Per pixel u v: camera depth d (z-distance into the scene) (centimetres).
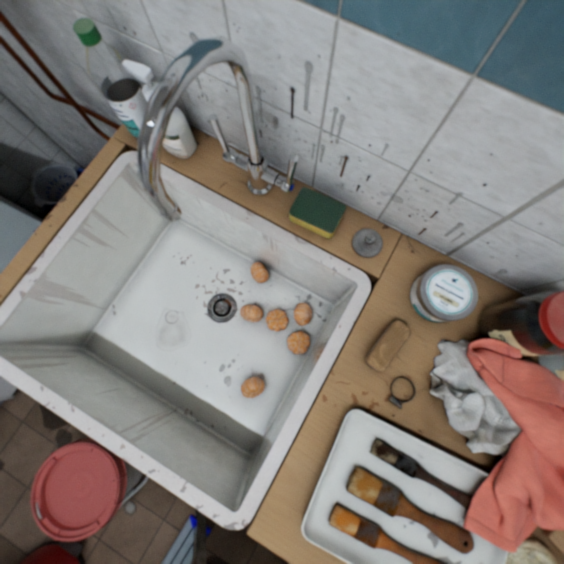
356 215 58.2
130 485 117.2
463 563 45.2
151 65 52.1
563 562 45.5
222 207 59.0
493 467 48.4
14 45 73.2
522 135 30.7
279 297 80.1
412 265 56.0
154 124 27.0
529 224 40.2
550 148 30.4
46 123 121.0
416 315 53.9
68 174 135.4
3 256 99.1
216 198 59.4
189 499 47.6
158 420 63.0
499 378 45.7
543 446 43.0
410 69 30.6
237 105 49.6
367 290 55.3
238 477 58.9
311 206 55.1
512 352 46.7
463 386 49.5
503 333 46.6
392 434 49.0
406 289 55.0
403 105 34.5
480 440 46.1
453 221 47.4
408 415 50.1
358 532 45.0
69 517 104.3
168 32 43.3
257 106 47.3
